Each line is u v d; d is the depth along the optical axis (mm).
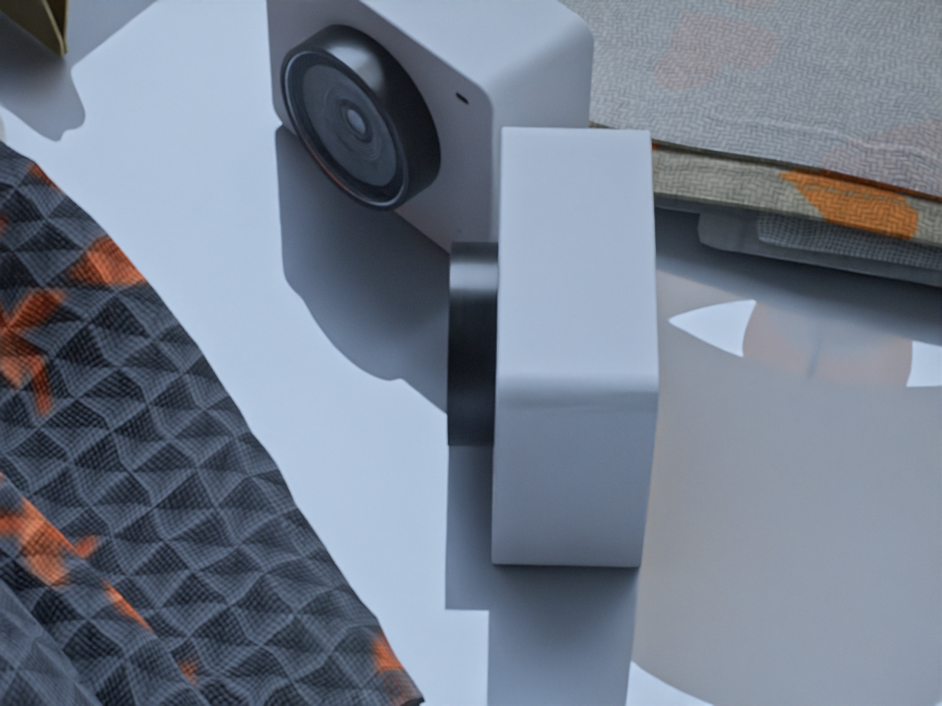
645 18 425
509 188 356
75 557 341
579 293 344
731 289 398
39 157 414
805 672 354
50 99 423
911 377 387
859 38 416
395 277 399
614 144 361
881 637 358
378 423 380
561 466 344
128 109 421
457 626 358
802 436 380
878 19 418
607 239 350
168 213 407
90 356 369
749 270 401
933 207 394
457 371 350
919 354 390
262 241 403
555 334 339
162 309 373
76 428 367
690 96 411
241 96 424
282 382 385
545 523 354
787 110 406
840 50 414
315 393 384
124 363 369
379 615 359
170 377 368
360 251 402
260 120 420
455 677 352
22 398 371
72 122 419
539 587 362
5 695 305
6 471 366
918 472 376
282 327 392
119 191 410
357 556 365
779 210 394
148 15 436
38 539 340
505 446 341
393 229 405
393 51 381
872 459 377
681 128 406
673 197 399
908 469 376
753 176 399
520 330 339
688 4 425
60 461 366
